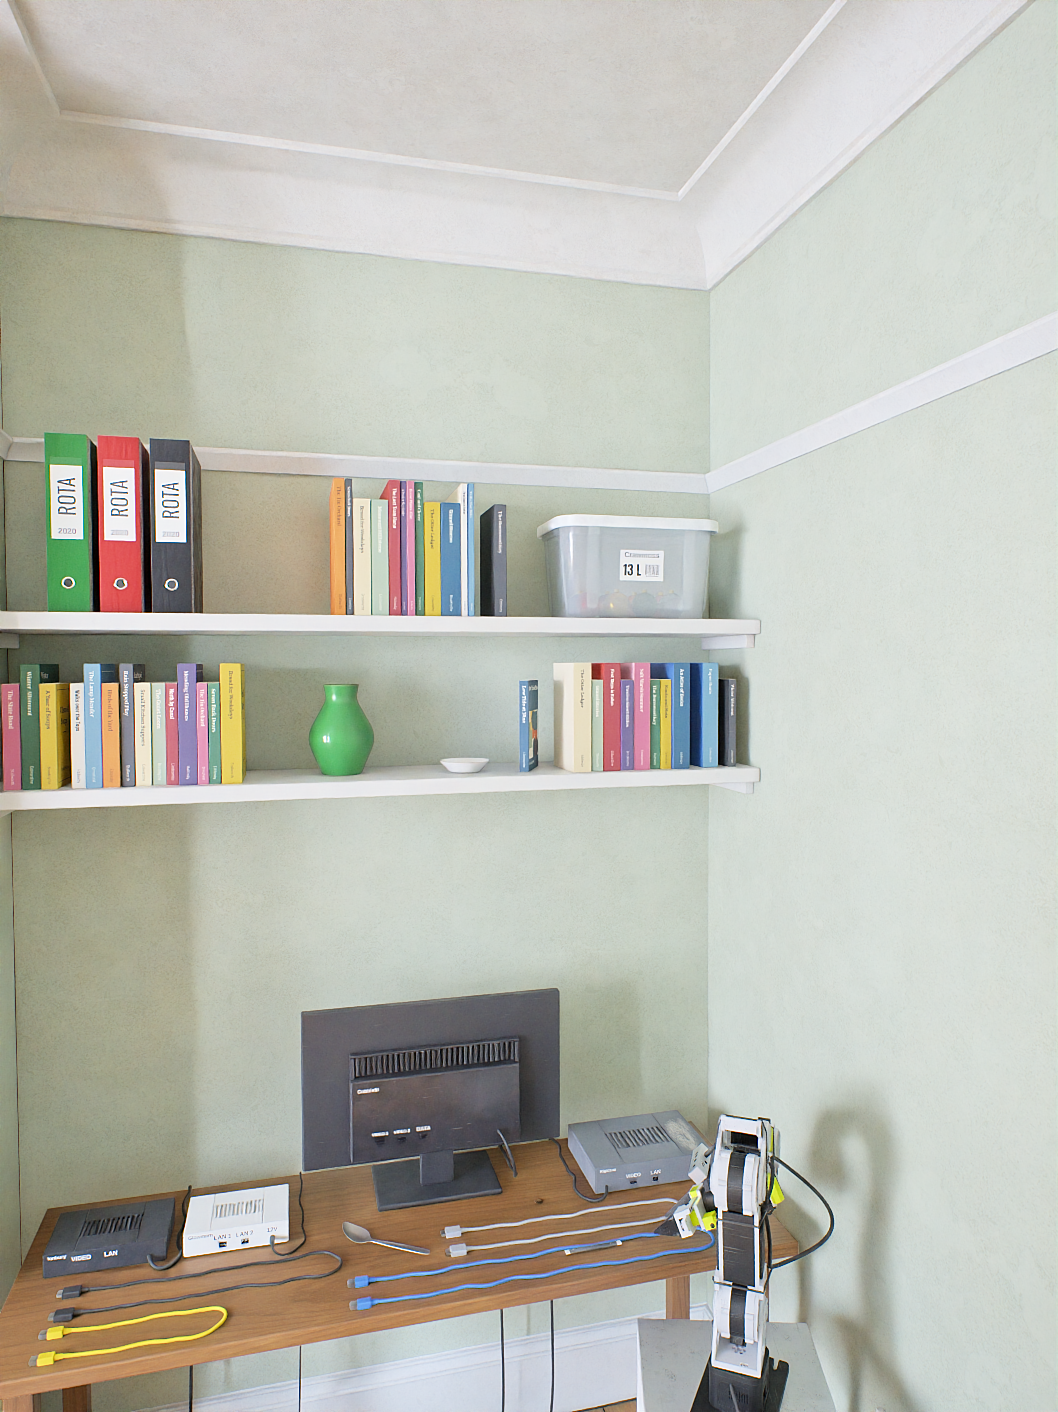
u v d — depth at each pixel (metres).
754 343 2.096
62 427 1.953
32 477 1.942
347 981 2.140
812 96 1.716
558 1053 2.064
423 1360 2.203
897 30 1.512
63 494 1.728
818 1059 1.874
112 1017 2.015
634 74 1.697
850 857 1.758
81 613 1.727
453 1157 2.090
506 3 1.515
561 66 1.674
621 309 2.254
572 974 2.277
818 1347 1.887
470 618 1.912
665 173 2.039
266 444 2.057
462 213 2.104
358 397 2.104
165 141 1.880
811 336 1.868
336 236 2.058
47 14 1.537
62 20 1.551
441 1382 2.204
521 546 2.210
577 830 2.269
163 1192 2.053
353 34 1.588
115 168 1.917
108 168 1.915
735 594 2.199
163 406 2.001
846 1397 1.792
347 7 1.523
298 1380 2.140
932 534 1.524
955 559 1.472
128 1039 2.025
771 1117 2.062
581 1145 2.051
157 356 1.995
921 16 1.467
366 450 2.112
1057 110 1.267
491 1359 2.237
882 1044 1.669
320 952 2.122
